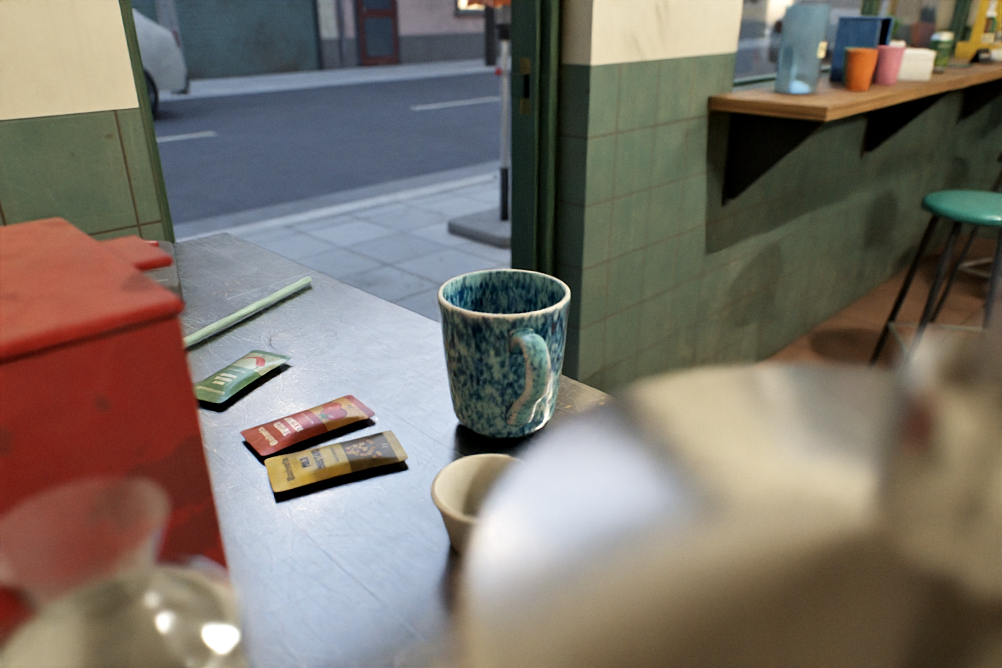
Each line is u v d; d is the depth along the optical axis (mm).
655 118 1764
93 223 957
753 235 2307
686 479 117
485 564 104
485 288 529
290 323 690
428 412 539
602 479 120
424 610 364
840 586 91
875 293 3247
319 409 527
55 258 304
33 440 244
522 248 1800
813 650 85
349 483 460
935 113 3213
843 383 150
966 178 3865
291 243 3960
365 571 389
